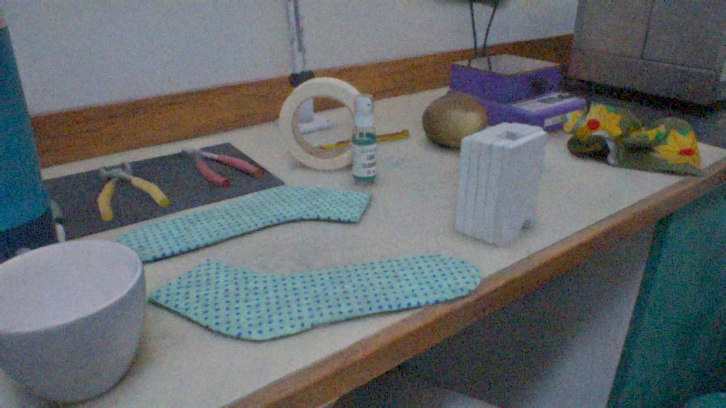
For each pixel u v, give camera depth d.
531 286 0.479
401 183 0.636
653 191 0.612
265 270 0.466
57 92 0.681
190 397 0.334
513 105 0.777
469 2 1.056
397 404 0.625
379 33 0.952
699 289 0.884
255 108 0.837
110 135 0.721
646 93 0.976
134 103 0.725
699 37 0.878
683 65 0.911
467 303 0.426
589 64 1.052
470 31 1.085
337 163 0.669
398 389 0.646
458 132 0.701
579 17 1.042
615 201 0.588
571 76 1.091
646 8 0.934
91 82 0.701
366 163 0.612
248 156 0.712
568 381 0.908
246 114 0.831
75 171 0.676
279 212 0.553
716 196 0.769
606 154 0.721
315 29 0.873
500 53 1.134
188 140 0.782
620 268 0.770
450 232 0.526
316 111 0.907
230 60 0.805
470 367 1.120
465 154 0.490
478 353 1.086
